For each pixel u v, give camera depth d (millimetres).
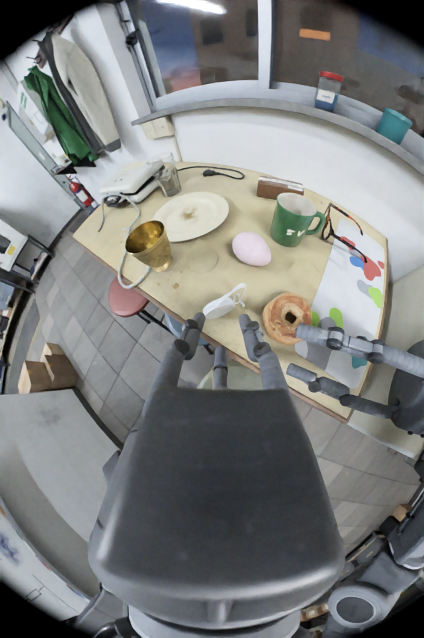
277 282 270
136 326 1082
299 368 159
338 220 303
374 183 191
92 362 1045
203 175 387
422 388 57
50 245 1640
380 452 618
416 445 92
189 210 335
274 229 265
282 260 281
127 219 367
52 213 1352
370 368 211
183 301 276
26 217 956
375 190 204
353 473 617
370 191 217
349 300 247
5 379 1130
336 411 203
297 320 223
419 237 188
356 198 265
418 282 241
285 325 222
